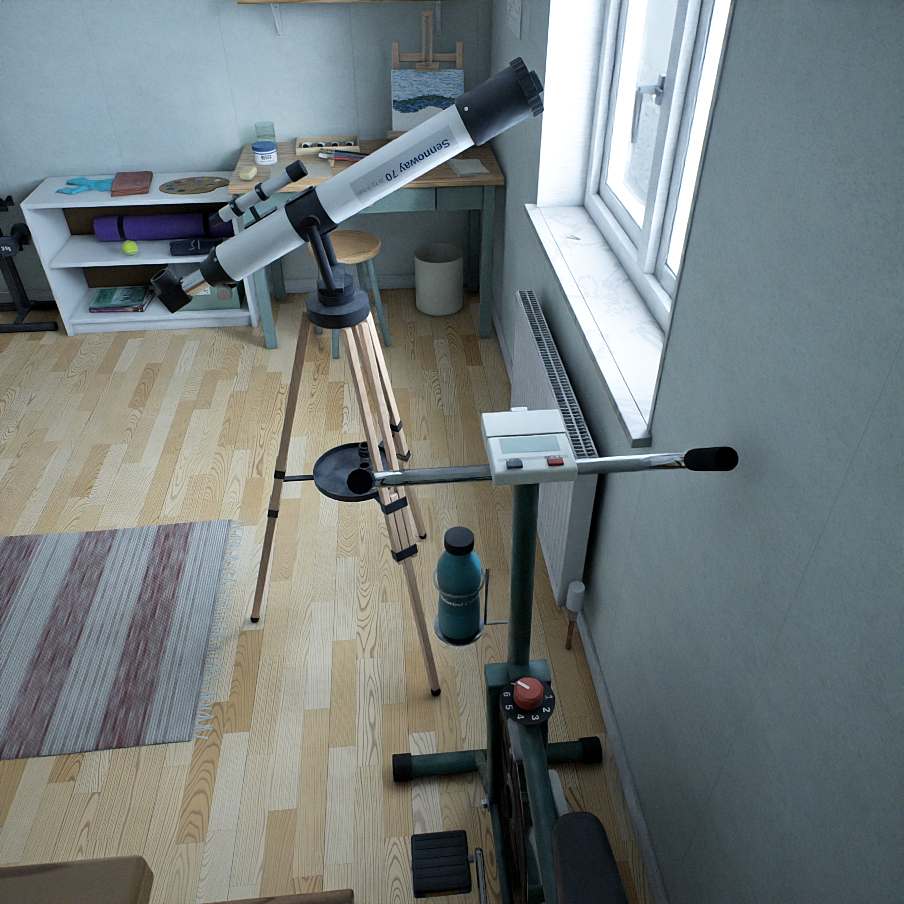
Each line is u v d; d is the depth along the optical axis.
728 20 1.021
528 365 2.258
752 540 1.050
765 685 1.037
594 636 1.996
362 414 1.602
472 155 3.175
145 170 3.372
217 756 1.830
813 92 0.838
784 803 1.003
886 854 0.788
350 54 3.160
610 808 1.727
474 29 3.146
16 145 3.258
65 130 3.239
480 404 3.012
